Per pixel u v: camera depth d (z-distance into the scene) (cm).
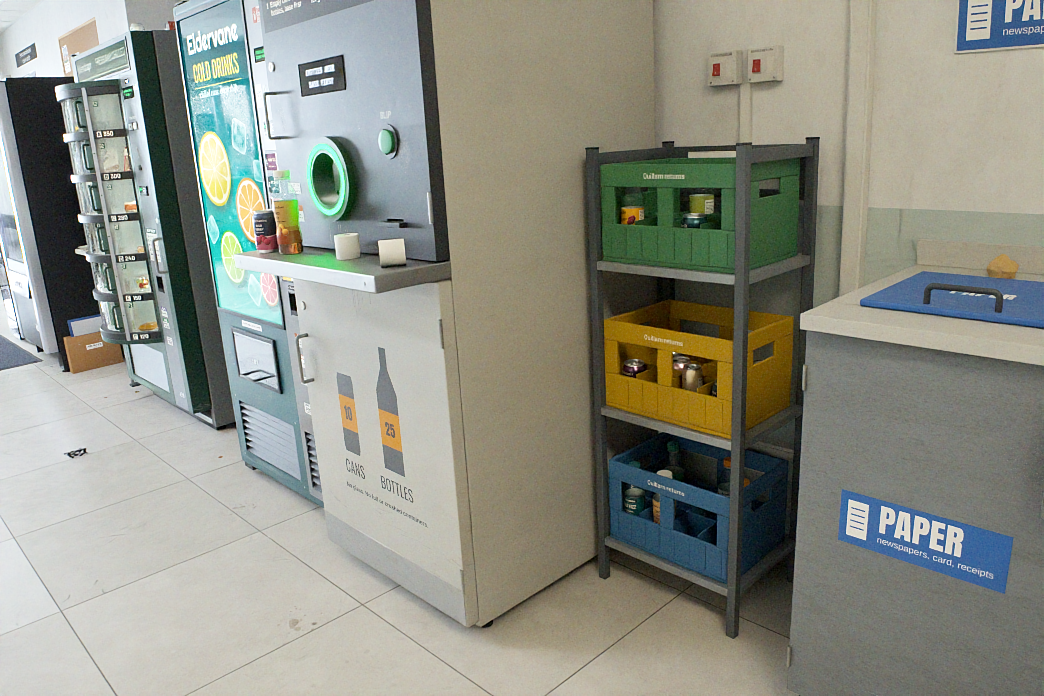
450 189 173.5
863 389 138.4
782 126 199.7
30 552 260.8
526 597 214.1
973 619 132.5
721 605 212.3
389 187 180.5
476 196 179.1
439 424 187.5
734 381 180.3
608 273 217.4
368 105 179.3
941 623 137.0
